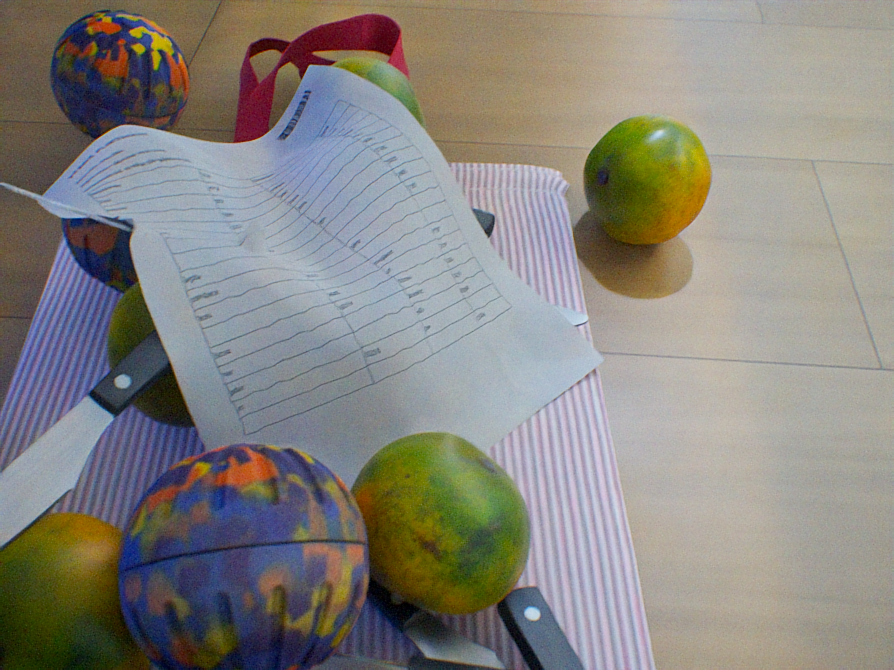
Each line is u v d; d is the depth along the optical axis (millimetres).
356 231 433
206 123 616
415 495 320
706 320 493
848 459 431
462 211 482
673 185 476
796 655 365
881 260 526
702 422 445
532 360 456
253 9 724
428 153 477
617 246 533
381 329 390
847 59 678
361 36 620
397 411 399
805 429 443
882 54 684
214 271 373
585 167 513
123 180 416
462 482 324
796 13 726
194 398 366
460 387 426
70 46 533
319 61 619
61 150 595
